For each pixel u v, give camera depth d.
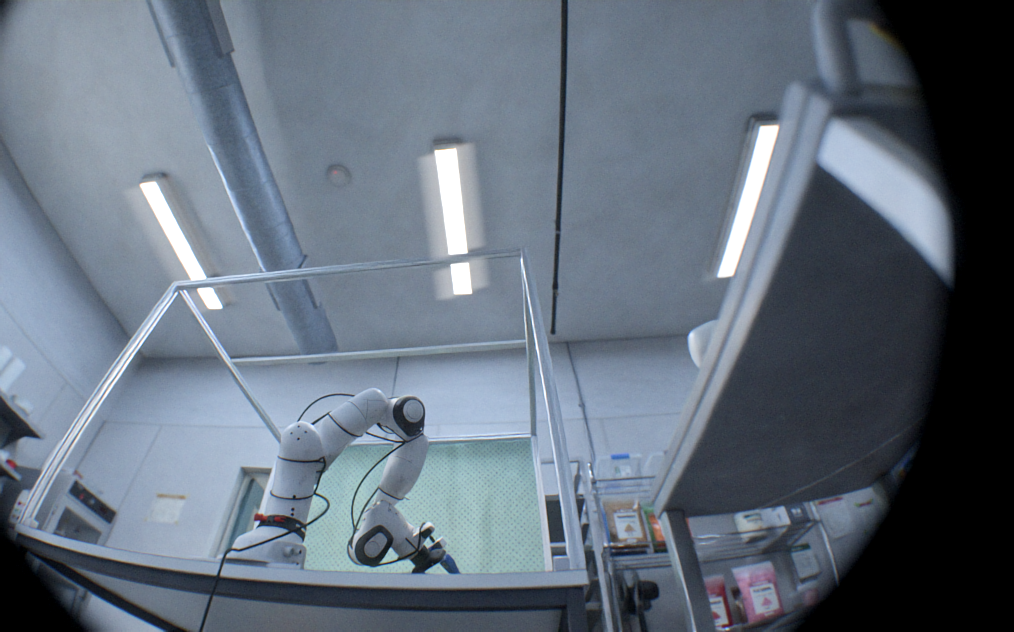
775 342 0.441
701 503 0.678
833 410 0.517
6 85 2.611
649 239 3.186
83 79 2.608
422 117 2.717
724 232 3.063
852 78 0.292
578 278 3.437
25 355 3.023
